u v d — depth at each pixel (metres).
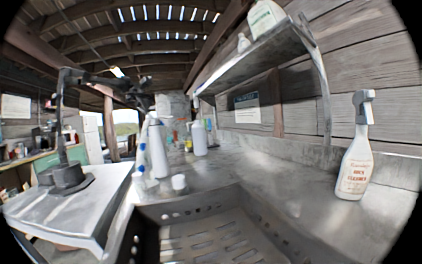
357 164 0.113
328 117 0.255
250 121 0.832
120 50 1.145
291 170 0.352
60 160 0.183
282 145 0.476
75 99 1.626
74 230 0.075
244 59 0.398
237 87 0.934
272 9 0.229
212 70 1.353
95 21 0.597
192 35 1.404
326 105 0.257
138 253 0.098
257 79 0.704
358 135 0.121
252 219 0.180
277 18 0.232
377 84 0.107
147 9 0.759
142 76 2.326
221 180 0.383
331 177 0.223
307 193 0.210
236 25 0.869
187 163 0.581
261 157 0.543
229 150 0.744
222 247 0.130
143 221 0.171
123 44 1.149
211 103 1.160
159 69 2.098
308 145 0.348
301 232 0.080
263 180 0.337
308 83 0.385
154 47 1.321
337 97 0.270
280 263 0.074
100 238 0.104
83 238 0.075
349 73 0.200
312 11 0.229
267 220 0.142
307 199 0.190
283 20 0.186
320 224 0.109
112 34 0.778
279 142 0.493
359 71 0.160
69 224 0.080
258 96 0.720
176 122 2.228
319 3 0.179
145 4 0.568
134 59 1.563
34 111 0.543
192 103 2.557
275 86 0.559
